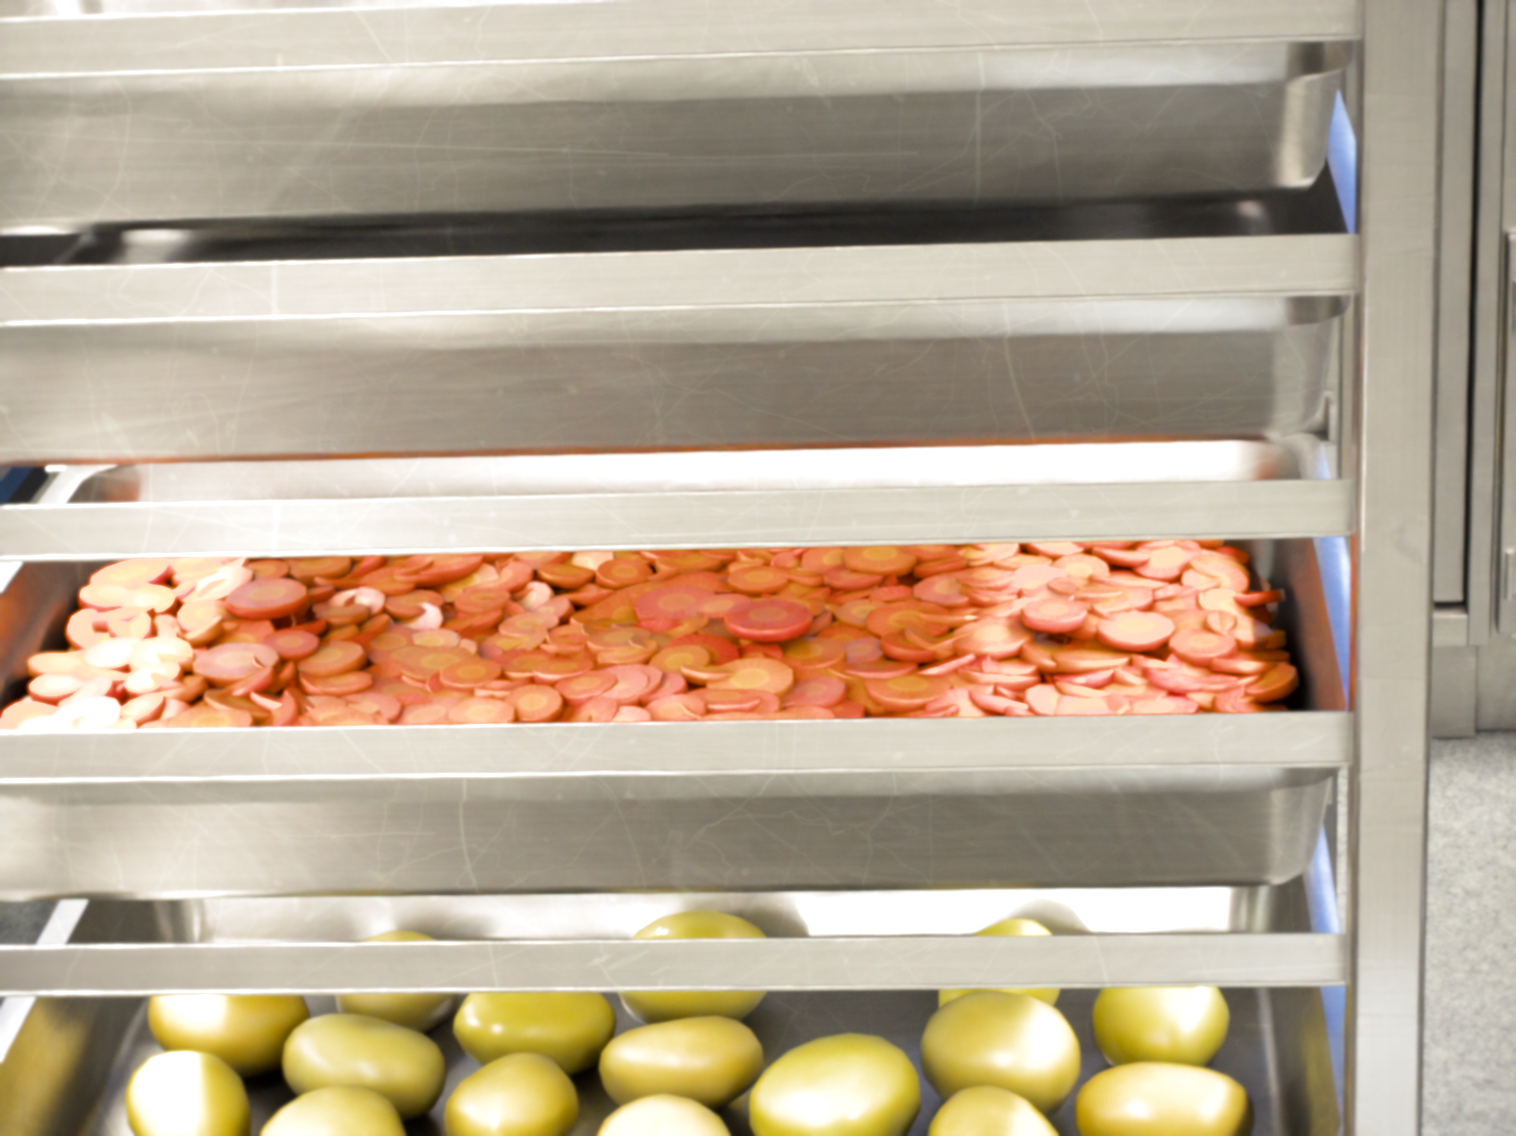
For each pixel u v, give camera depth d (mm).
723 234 1449
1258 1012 1502
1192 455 1495
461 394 1195
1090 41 1115
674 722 1209
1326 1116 1338
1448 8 3517
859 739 1206
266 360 1193
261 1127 1452
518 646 1403
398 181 1171
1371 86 1088
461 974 1249
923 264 1145
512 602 1446
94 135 1170
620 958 1243
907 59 1137
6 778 1234
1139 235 1419
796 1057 1391
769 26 1120
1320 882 1471
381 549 1194
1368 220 1104
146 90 1159
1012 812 1235
